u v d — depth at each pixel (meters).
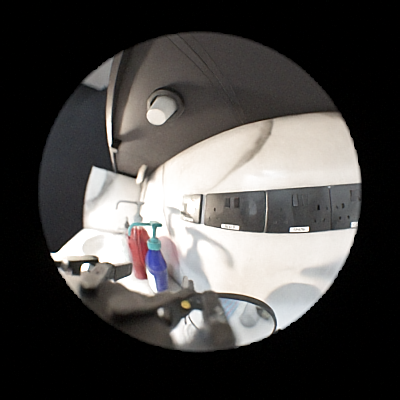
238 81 0.068
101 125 0.348
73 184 0.223
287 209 0.098
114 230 0.521
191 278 0.199
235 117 0.168
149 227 0.487
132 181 0.732
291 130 0.096
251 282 0.098
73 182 0.222
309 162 0.074
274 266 0.085
